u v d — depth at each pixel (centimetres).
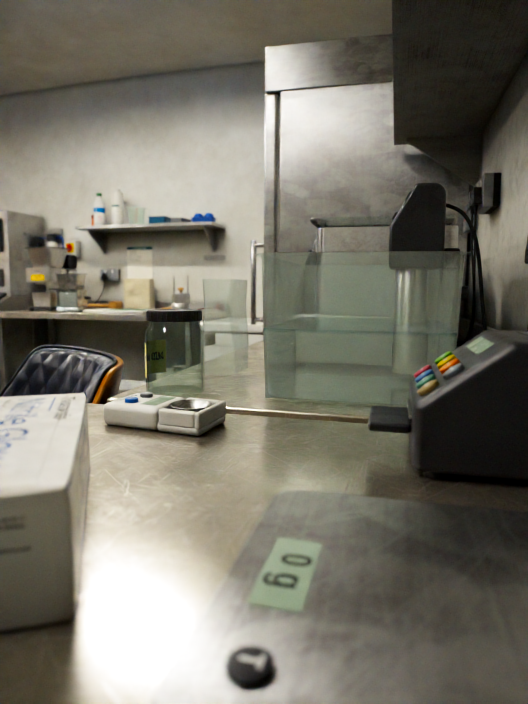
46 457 25.3
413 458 39.9
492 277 135.5
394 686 16.2
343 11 268.0
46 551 21.5
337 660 17.5
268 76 187.2
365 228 103.1
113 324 384.6
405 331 62.4
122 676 19.1
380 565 23.8
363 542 26.1
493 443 37.8
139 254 371.7
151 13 270.8
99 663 19.8
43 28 284.4
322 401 66.6
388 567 23.6
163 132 355.7
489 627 19.2
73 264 356.7
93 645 20.8
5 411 34.5
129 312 311.8
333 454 46.4
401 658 17.6
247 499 36.2
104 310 315.4
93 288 385.3
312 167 187.2
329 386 65.9
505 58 104.3
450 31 94.0
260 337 287.5
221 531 31.3
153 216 343.2
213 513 33.9
